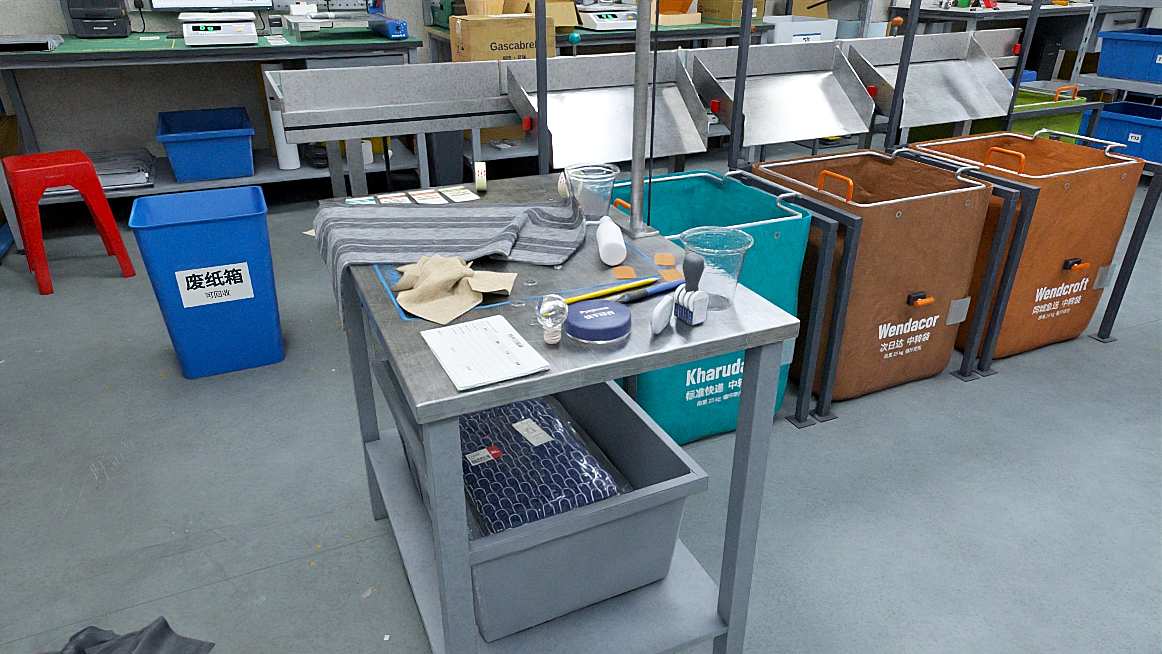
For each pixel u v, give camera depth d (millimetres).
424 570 1309
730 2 4154
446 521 883
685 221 2287
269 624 1478
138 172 3458
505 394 829
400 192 1488
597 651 1158
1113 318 2518
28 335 2584
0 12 3527
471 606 954
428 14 4204
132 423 2105
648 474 1315
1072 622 1488
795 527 1721
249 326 2313
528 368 850
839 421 2109
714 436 2042
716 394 1953
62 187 3360
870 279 2019
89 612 1510
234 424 2098
